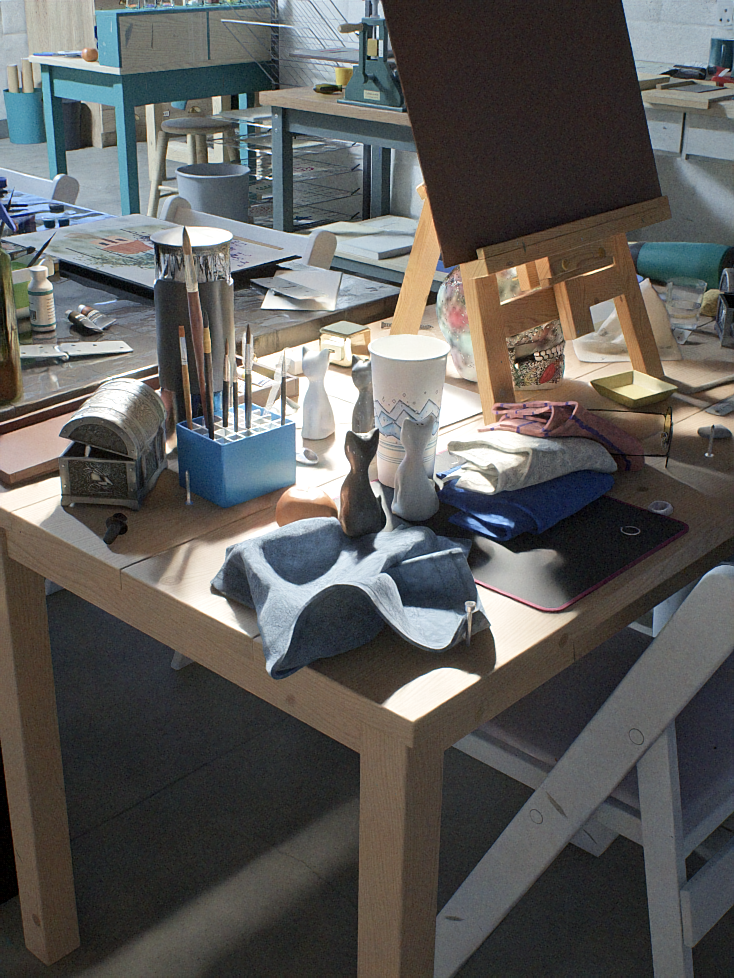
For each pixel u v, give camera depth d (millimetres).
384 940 1221
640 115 1769
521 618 1194
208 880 1934
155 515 1384
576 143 1657
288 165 4731
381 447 1441
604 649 1696
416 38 1447
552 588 1243
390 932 1211
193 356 1463
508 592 1234
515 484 1376
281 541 1244
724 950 1818
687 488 1468
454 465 1498
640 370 1794
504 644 1151
